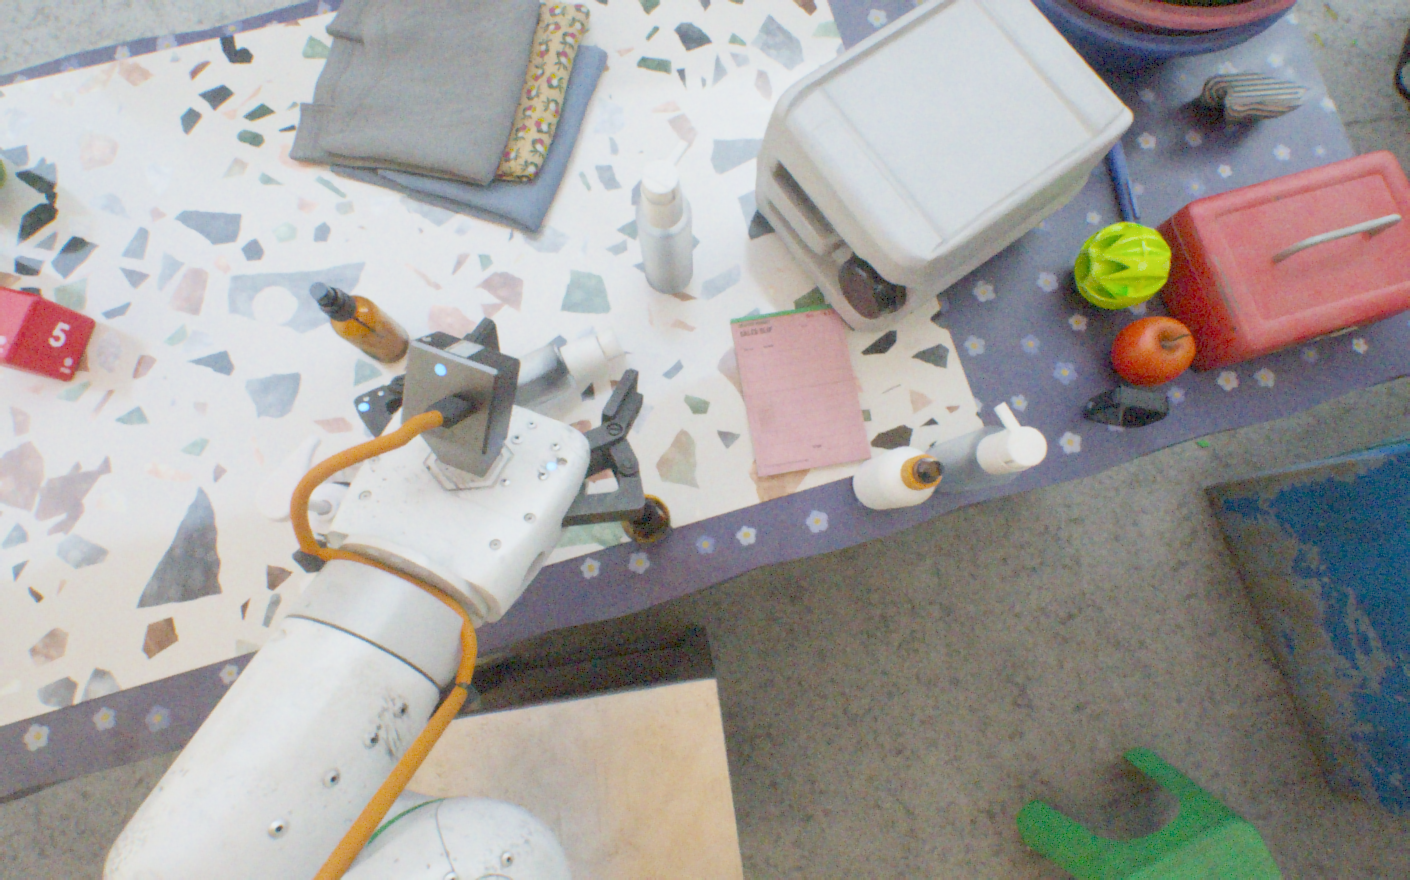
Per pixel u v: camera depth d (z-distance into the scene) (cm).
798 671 132.4
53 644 57.2
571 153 66.7
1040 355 64.7
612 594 59.6
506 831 24.6
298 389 61.7
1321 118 70.3
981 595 136.1
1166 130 69.4
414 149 62.2
